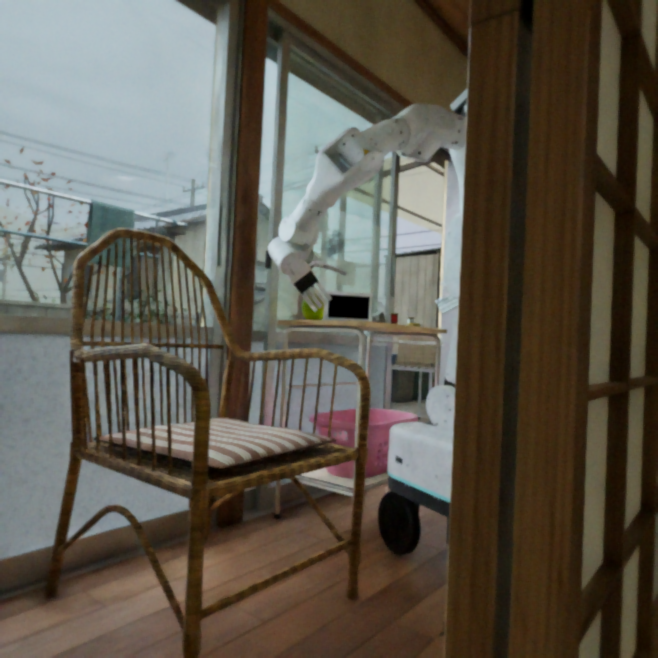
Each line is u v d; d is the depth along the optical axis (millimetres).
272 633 1151
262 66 1858
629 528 548
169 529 1628
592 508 424
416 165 4868
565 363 267
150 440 1164
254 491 1957
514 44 290
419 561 1568
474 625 289
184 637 918
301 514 1937
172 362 959
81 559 1413
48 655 1037
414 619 1237
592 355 412
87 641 1090
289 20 1964
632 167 458
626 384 449
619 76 468
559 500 265
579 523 276
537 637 269
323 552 1229
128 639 1104
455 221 1638
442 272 3290
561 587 263
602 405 445
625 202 433
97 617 1182
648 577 611
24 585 1303
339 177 1428
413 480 1514
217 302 1622
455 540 298
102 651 1058
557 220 272
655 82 543
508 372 292
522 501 276
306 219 1520
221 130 1761
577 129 268
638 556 619
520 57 295
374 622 1215
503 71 293
